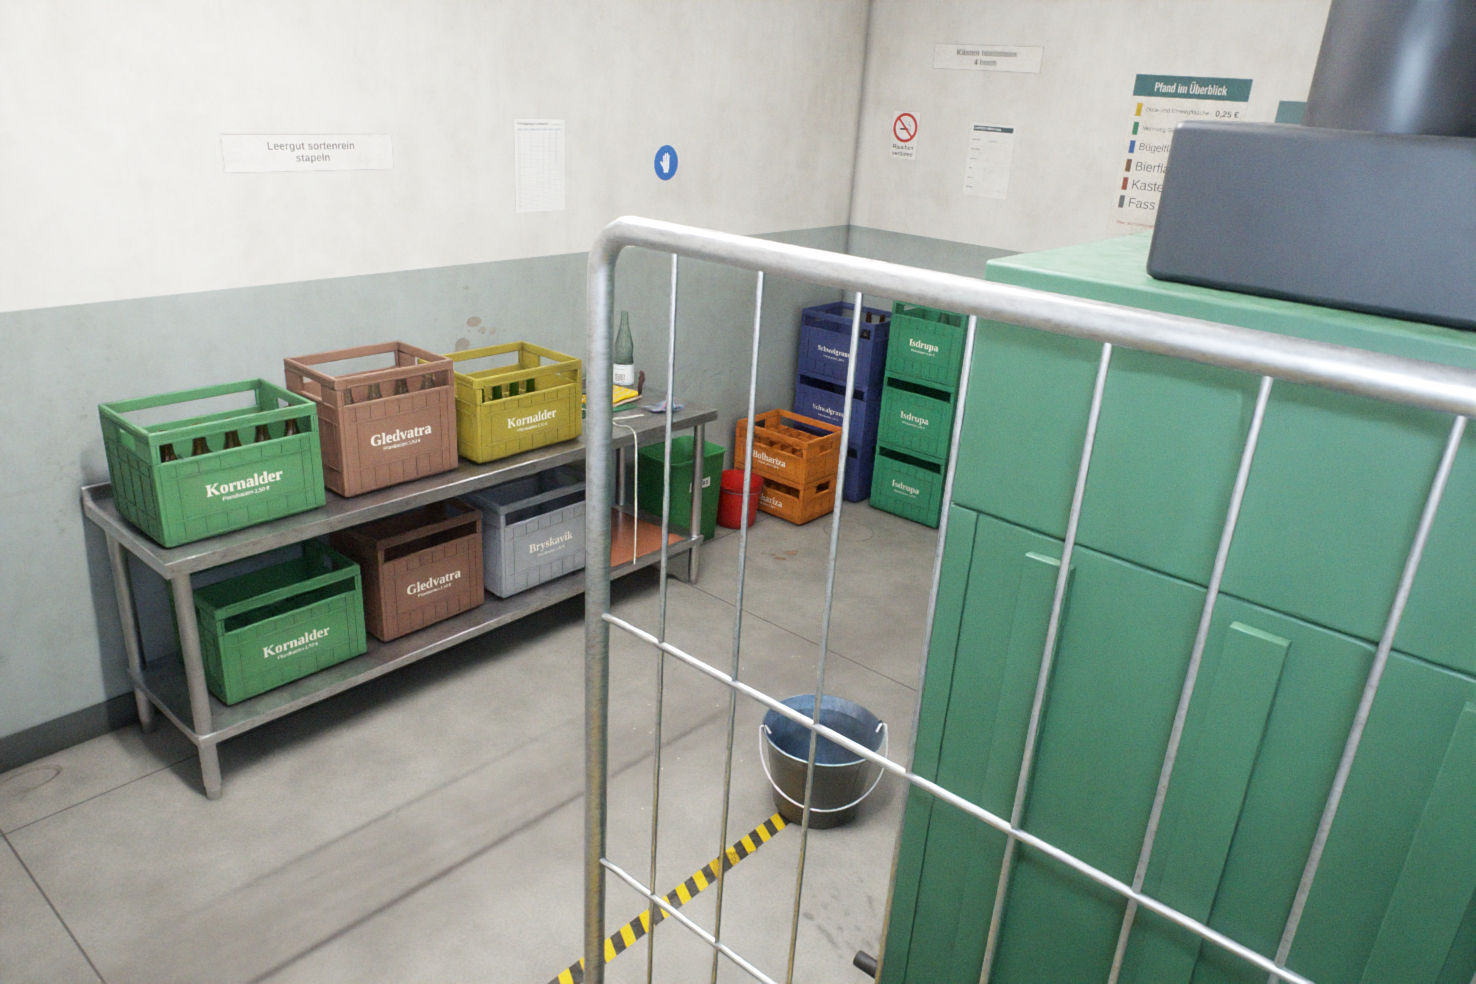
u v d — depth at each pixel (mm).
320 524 2639
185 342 2762
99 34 2418
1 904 2308
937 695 1181
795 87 4327
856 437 4715
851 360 737
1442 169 789
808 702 2858
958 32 4314
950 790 1203
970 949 1222
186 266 2709
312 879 2433
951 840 1220
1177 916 675
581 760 2911
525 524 3309
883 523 4622
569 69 3443
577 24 3416
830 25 4383
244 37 2657
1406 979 900
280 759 2837
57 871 2409
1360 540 853
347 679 2864
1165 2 3771
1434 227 801
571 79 3461
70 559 2699
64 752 2811
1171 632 979
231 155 2714
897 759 3001
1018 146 4264
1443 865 858
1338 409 840
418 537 3019
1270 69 3604
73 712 2817
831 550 793
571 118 3506
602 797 1086
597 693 1036
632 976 2226
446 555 3118
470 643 3462
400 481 2871
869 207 4802
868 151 4733
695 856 2579
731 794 2811
